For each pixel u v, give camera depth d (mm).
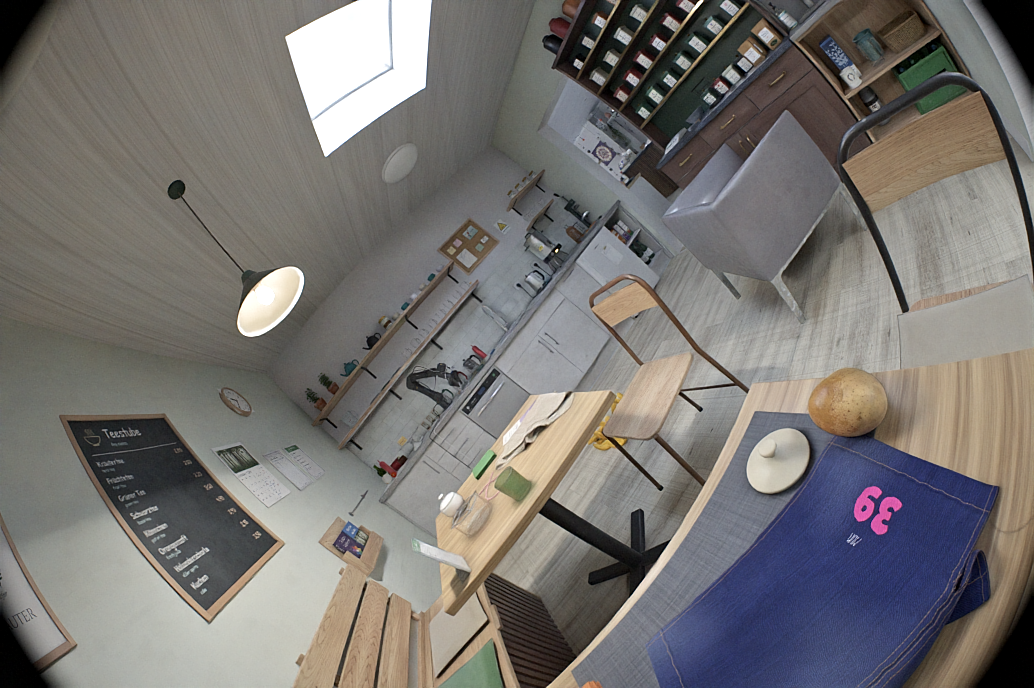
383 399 3036
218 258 1409
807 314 1179
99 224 578
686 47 1559
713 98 1625
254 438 1644
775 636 145
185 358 1550
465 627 903
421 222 3402
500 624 858
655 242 3403
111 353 858
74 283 553
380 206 2743
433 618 1112
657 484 1349
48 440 299
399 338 3170
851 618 100
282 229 1793
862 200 370
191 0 342
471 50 1913
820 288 1169
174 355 1430
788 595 161
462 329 3320
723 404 1381
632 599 315
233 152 1056
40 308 394
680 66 1623
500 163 3744
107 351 833
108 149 454
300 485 1636
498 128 3448
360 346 3068
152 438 829
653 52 1745
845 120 974
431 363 3197
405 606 1223
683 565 296
